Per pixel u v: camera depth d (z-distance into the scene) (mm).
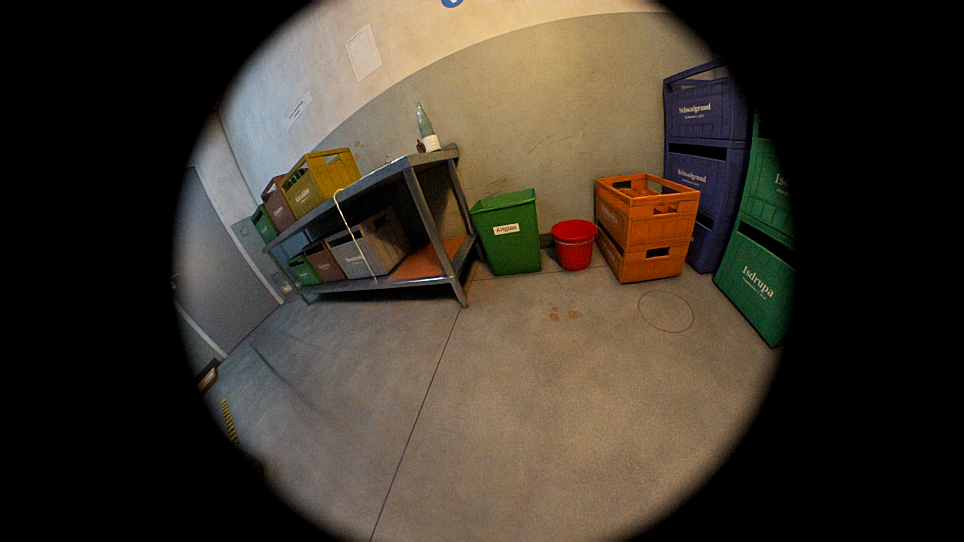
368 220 900
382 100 829
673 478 186
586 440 337
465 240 1108
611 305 659
